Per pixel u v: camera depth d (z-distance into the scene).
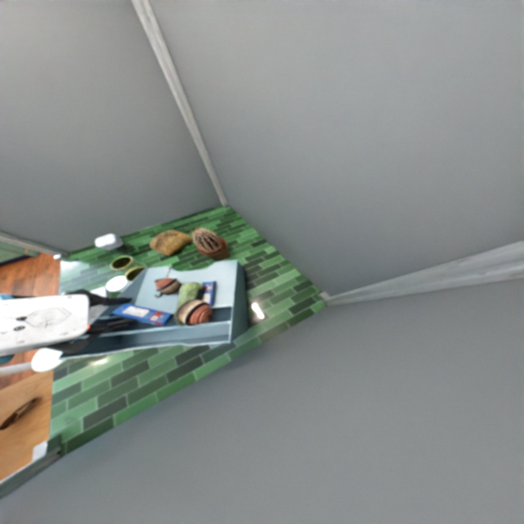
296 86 0.182
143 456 0.148
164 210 0.740
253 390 0.166
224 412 0.151
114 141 0.464
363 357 0.121
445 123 0.114
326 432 0.075
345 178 0.205
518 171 0.103
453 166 0.124
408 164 0.145
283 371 0.174
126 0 0.304
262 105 0.240
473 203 0.128
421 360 0.089
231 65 0.239
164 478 0.103
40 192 0.487
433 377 0.075
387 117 0.137
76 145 0.436
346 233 0.267
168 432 0.173
